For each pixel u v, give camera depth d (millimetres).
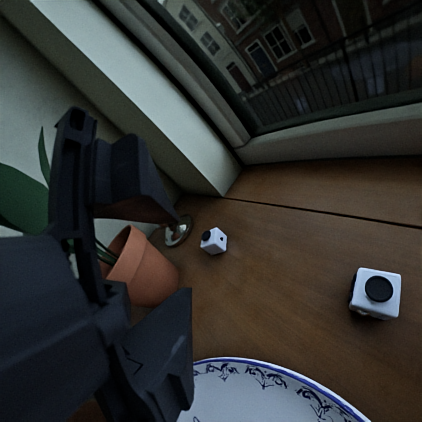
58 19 122
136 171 52
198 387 106
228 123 299
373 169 141
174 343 60
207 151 331
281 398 67
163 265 252
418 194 86
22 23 142
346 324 83
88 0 134
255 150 318
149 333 68
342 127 155
